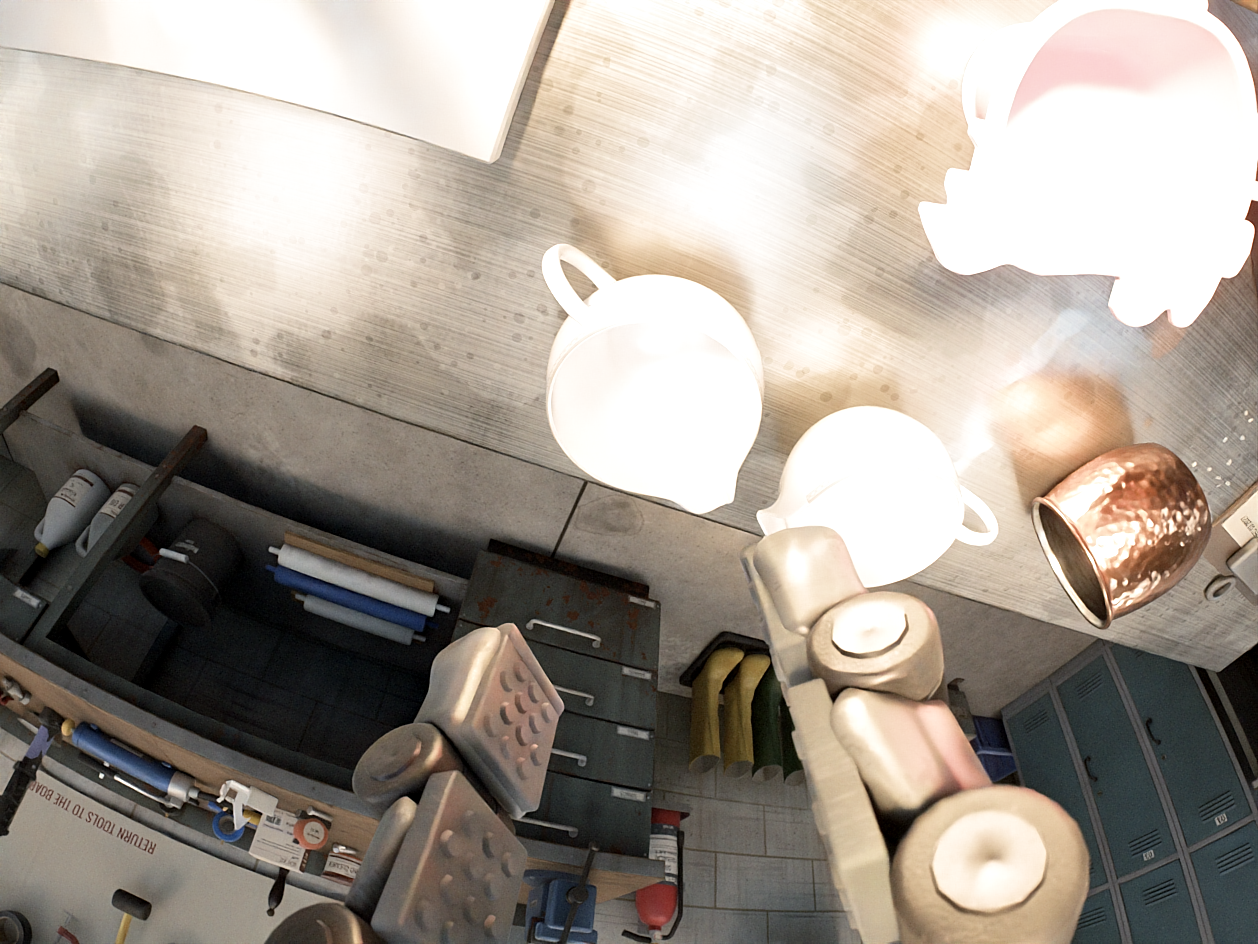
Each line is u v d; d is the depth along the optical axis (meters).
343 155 0.243
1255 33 0.143
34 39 0.177
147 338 1.350
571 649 1.479
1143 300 0.189
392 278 0.284
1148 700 1.561
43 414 1.574
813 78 0.209
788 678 0.059
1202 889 1.040
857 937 1.648
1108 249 0.179
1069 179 0.201
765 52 0.205
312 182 0.252
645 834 1.175
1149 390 0.279
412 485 1.613
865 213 0.244
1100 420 0.297
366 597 1.588
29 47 0.179
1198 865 1.097
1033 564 0.381
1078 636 1.885
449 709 0.067
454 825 0.053
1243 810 1.041
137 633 1.595
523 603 1.531
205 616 1.385
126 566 1.733
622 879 1.089
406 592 1.541
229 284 0.289
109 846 1.106
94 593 1.607
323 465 1.595
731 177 0.241
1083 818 1.610
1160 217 0.188
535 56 0.213
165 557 1.369
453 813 0.054
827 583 0.063
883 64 0.201
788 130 0.225
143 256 0.277
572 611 1.566
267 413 1.489
